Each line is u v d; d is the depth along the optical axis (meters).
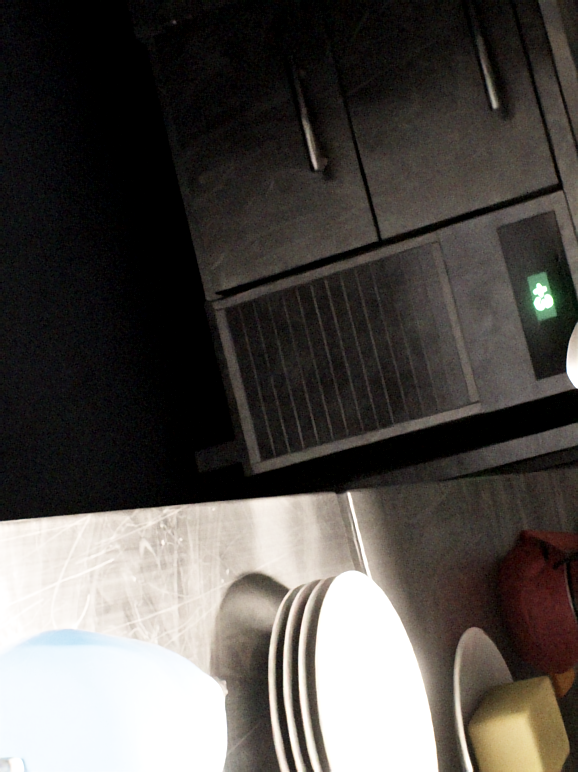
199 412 3.103
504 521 1.426
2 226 2.592
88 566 0.731
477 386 2.679
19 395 2.500
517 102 2.639
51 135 2.838
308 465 2.838
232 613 0.858
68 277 2.754
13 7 2.834
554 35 2.587
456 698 1.113
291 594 0.891
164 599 0.791
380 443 2.763
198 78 2.853
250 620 0.877
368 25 2.737
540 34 2.602
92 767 0.617
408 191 2.705
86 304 2.789
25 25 2.859
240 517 0.901
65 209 2.812
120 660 0.557
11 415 2.462
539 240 2.641
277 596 0.919
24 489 2.440
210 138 2.842
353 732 0.878
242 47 2.823
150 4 2.891
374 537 1.098
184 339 3.130
